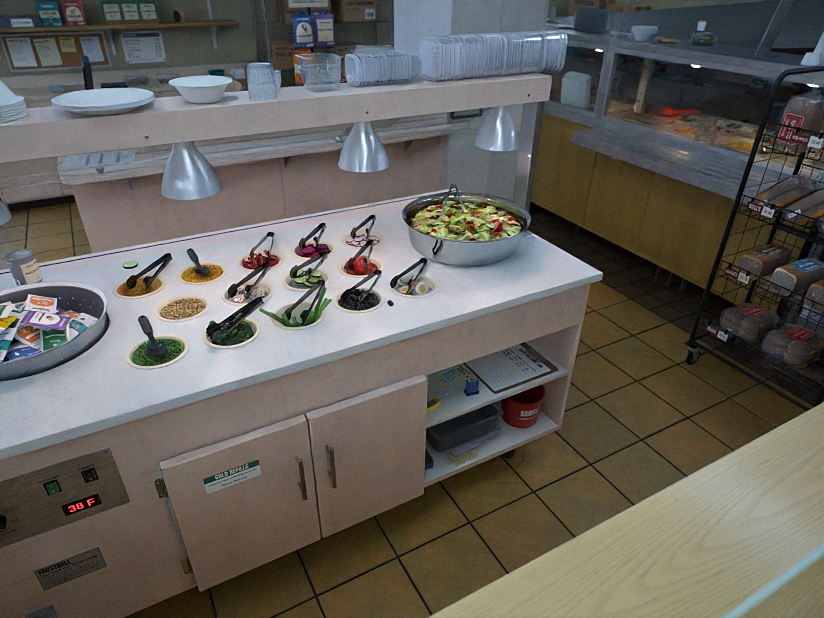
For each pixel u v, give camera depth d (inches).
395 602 73.63
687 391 111.13
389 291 72.17
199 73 204.81
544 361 87.47
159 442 56.40
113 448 54.20
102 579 61.05
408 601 73.76
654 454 96.63
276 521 67.72
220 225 141.56
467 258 77.03
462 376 84.47
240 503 63.46
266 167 140.32
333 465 65.22
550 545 81.18
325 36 142.94
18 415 51.70
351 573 77.05
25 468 50.81
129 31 189.26
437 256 78.30
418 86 68.04
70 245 164.31
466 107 71.50
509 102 74.31
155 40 194.01
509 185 177.85
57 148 52.30
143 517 59.81
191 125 56.93
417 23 156.87
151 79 198.41
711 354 111.24
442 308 68.77
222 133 58.73
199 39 200.33
